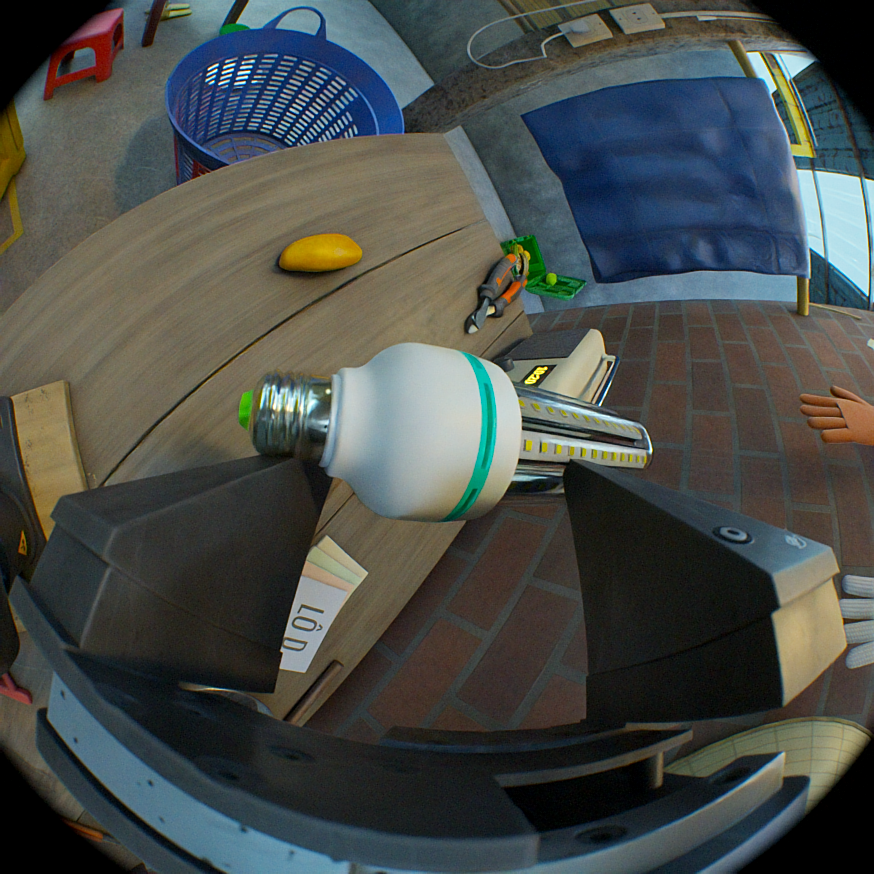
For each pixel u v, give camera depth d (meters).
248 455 0.254
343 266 0.280
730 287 1.221
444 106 0.609
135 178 0.466
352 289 0.314
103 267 0.135
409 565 0.403
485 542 0.470
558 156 0.591
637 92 0.329
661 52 0.203
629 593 0.057
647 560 0.053
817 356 0.309
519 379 0.379
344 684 0.353
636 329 0.739
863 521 0.111
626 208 0.593
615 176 0.542
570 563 0.375
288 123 0.716
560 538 0.413
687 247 0.559
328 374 0.306
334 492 0.320
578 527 0.094
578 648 0.281
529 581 0.384
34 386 0.103
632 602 0.055
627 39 0.201
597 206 0.650
